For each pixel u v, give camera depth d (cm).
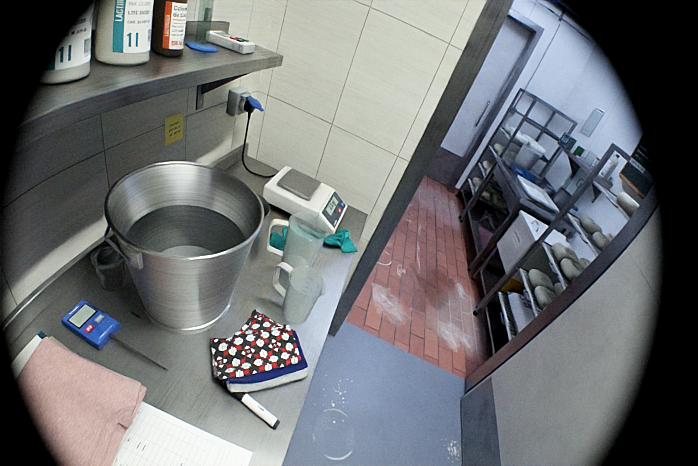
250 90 109.8
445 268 283.1
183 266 45.8
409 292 239.8
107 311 59.5
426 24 88.7
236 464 49.1
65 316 53.2
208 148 99.5
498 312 237.1
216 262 48.5
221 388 57.6
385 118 108.7
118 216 51.3
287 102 115.5
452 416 171.9
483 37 85.5
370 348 188.0
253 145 129.8
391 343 196.5
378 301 220.4
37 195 46.3
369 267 147.7
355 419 152.5
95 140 54.9
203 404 54.3
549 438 106.4
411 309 226.4
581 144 268.9
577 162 239.3
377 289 229.4
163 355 57.9
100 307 59.5
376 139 113.8
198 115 86.0
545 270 214.7
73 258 59.4
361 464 137.2
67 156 49.9
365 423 152.6
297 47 103.3
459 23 85.8
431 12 86.4
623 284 100.4
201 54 55.9
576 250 231.0
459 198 428.3
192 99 79.9
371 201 128.5
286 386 62.5
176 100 73.8
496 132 365.8
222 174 64.1
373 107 107.8
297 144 123.9
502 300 219.8
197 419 52.1
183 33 49.0
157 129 71.8
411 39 92.3
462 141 404.7
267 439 53.9
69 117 29.7
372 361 181.6
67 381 45.2
